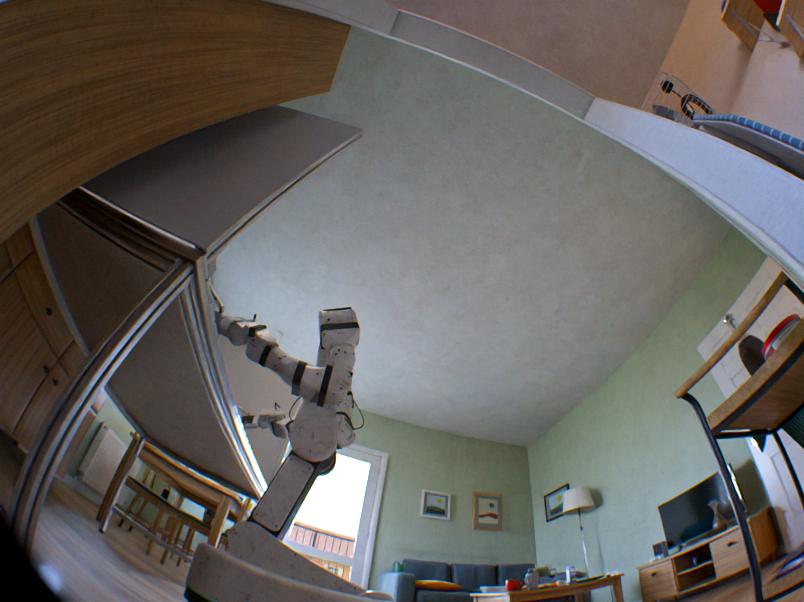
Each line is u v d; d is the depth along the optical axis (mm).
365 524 2575
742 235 2216
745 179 530
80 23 142
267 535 548
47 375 512
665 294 2761
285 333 3177
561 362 3224
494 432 3985
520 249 2566
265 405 1674
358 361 3316
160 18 291
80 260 447
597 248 2538
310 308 2968
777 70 830
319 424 908
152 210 445
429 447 3724
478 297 2814
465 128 2123
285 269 2752
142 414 877
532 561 2658
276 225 2531
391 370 3360
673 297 2778
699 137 707
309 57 919
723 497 1251
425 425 3933
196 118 526
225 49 508
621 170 2207
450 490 3290
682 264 2588
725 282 2279
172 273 391
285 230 2552
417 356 3222
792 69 741
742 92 1058
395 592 1558
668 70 1705
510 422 3842
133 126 351
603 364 3250
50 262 471
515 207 2393
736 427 584
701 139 697
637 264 2602
